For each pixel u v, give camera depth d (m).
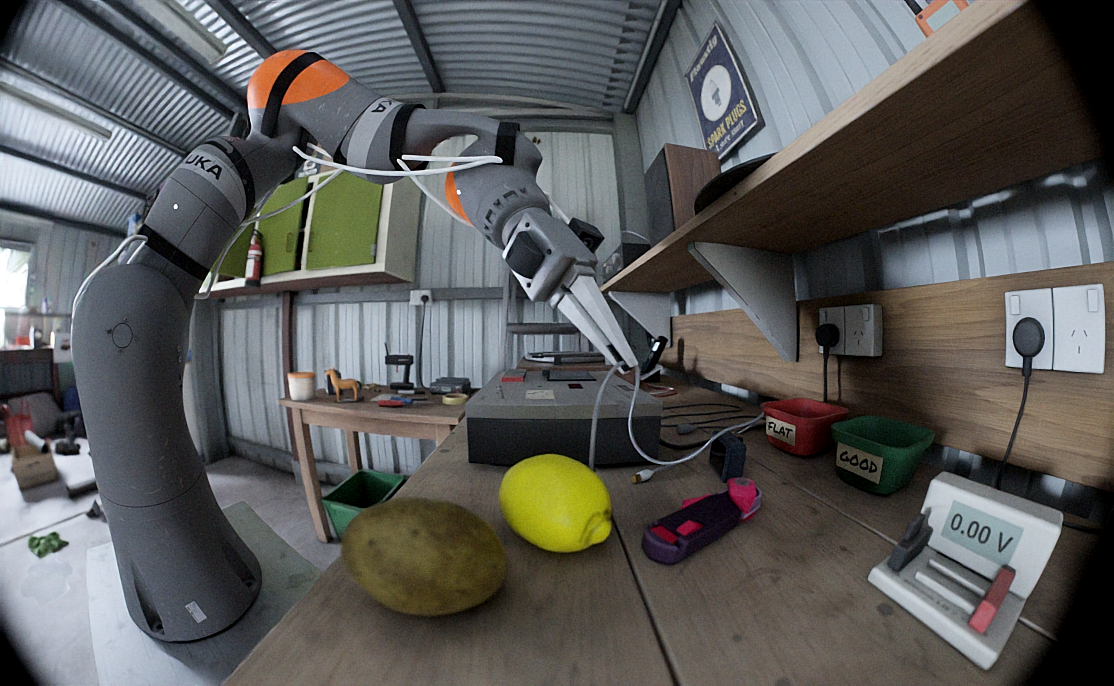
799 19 0.270
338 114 0.302
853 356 0.322
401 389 1.440
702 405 0.631
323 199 1.209
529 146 0.380
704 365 0.859
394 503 0.142
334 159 0.351
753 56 0.467
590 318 0.317
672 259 0.601
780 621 0.088
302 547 0.971
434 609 0.109
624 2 0.797
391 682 0.073
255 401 1.671
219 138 0.212
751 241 0.426
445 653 0.099
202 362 1.465
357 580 0.110
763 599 0.109
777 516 0.191
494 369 1.634
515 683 0.083
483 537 0.143
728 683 0.063
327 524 1.097
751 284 0.460
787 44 0.341
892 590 0.057
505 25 1.047
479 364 1.636
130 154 0.908
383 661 0.085
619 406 0.338
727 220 0.355
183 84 0.800
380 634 0.102
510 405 0.340
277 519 1.111
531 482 0.197
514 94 1.609
